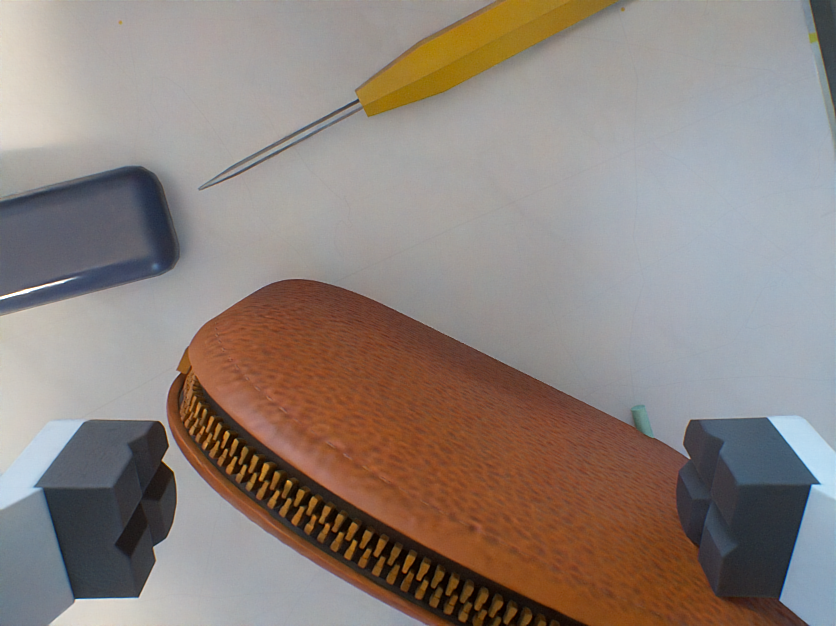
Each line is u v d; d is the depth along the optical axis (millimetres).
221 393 87
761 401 152
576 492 97
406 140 144
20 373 151
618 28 141
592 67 142
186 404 93
